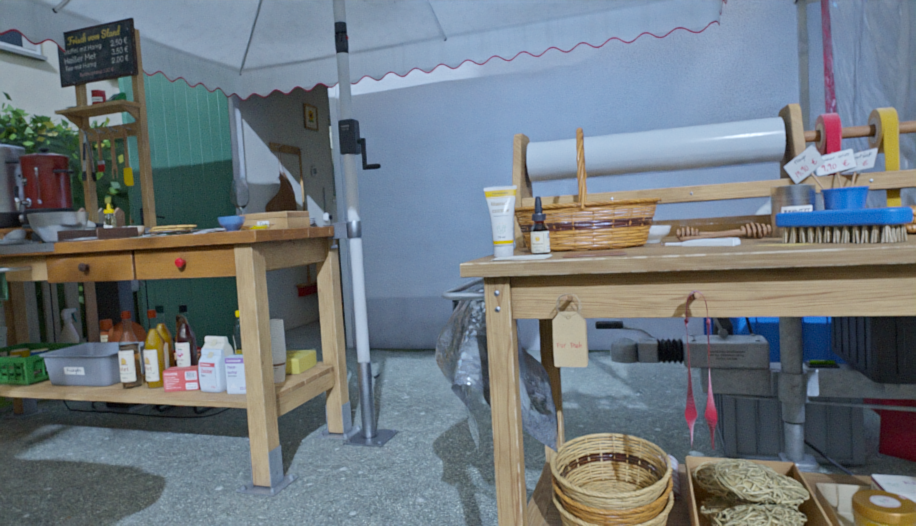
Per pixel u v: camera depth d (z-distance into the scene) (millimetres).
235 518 1854
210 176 4399
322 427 2662
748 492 930
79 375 2424
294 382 2278
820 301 800
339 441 2472
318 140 6030
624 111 3678
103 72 2860
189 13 3316
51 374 2467
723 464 1017
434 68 3750
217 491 2059
